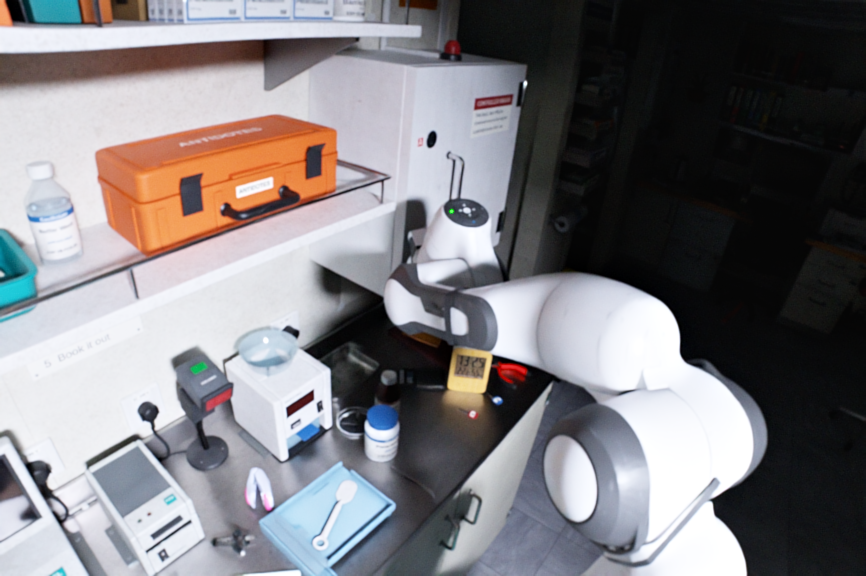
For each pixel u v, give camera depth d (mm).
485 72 973
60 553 691
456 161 1010
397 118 863
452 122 945
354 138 942
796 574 1718
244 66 831
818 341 3309
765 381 2837
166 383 939
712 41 3599
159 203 600
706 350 3097
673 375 399
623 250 4082
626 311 402
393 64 826
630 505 320
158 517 714
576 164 2481
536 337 480
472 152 1049
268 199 754
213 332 1000
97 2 376
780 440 2381
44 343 461
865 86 3088
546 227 2447
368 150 931
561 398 2600
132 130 709
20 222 617
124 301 542
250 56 832
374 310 1431
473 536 1390
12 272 557
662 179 3934
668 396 376
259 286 1065
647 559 327
